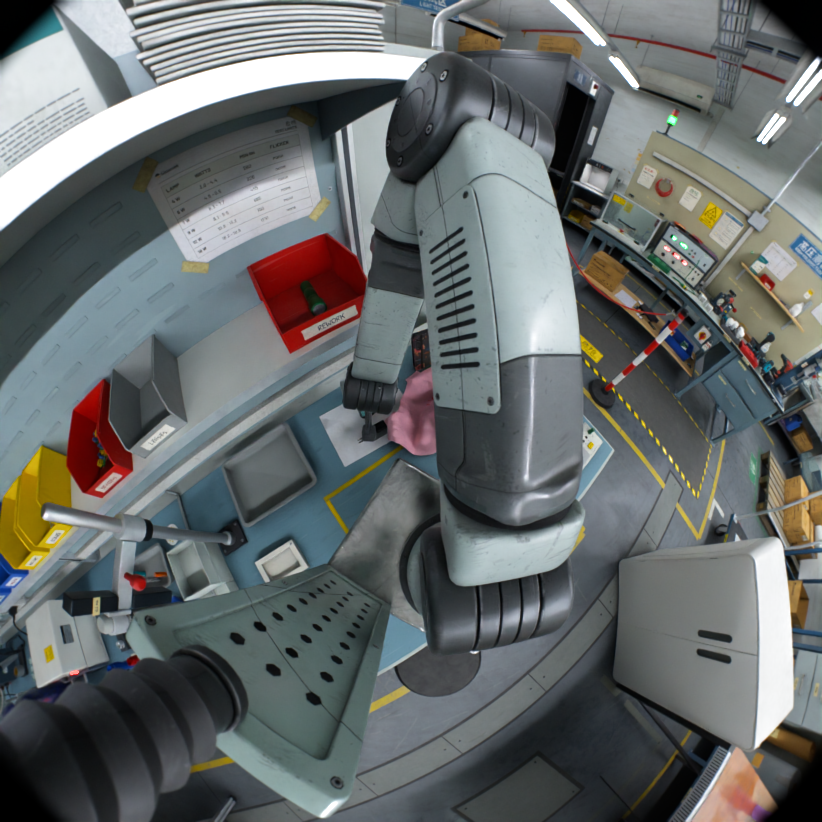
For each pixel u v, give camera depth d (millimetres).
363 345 283
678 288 1234
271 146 213
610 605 1002
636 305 1957
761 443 1429
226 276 330
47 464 191
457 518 137
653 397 1665
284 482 605
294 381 636
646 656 631
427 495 364
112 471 229
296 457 637
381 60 78
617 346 1909
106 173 79
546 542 122
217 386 330
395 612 287
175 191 179
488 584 147
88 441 244
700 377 1397
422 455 650
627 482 1353
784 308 636
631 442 1483
